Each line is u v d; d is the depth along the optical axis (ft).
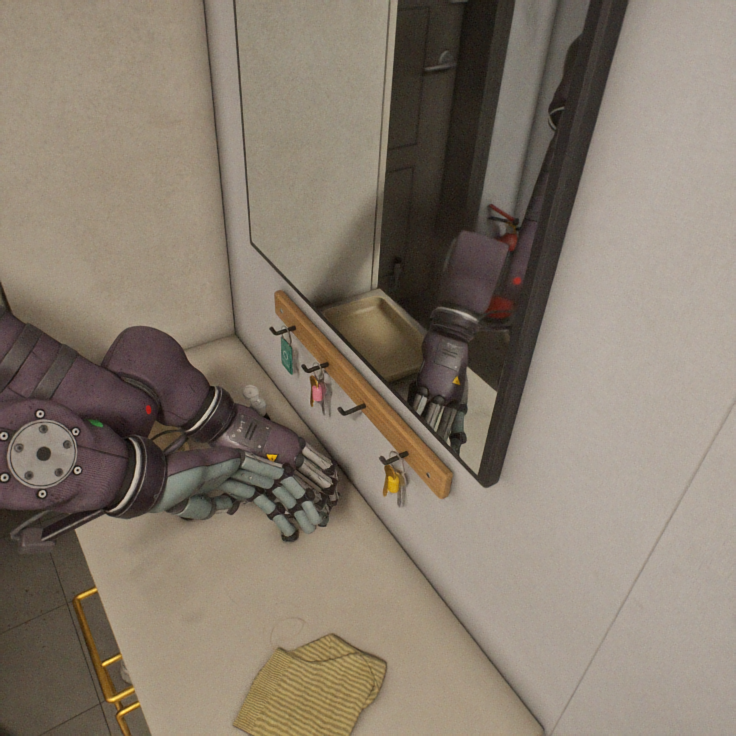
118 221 3.225
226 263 3.703
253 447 2.414
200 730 2.313
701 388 1.387
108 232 3.229
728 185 1.204
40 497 1.479
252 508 3.042
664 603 1.679
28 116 2.758
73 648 5.497
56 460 1.500
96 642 5.545
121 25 2.754
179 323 3.759
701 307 1.328
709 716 1.671
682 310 1.367
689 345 1.379
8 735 4.973
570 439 1.782
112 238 3.257
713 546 1.491
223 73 2.955
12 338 1.904
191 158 3.245
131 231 3.290
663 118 1.269
